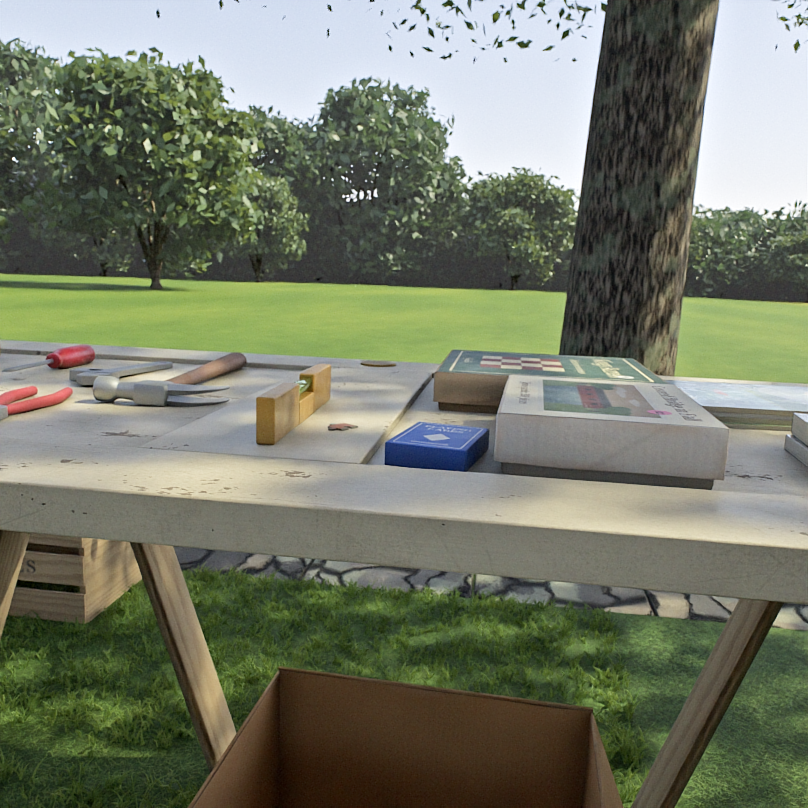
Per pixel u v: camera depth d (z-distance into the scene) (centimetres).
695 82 441.4
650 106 440.8
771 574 42.8
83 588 183.4
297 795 114.8
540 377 77.7
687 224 468.1
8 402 76.7
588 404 62.3
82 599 183.0
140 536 48.3
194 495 47.5
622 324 465.6
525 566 44.9
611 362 98.4
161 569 125.9
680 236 459.7
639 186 449.7
